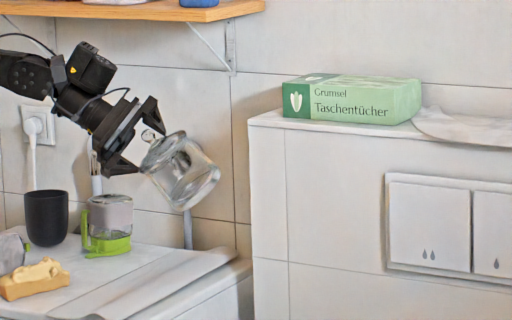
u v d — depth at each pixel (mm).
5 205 2644
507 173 1881
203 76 2339
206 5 2113
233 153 2332
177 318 2045
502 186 1875
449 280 1957
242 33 2282
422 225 1943
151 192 2443
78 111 1909
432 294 1975
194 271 2166
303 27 2216
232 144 2332
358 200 2017
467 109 2083
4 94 2597
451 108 2097
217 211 2370
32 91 1908
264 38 2260
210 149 2357
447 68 2089
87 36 2464
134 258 2307
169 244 2440
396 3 2118
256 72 2280
